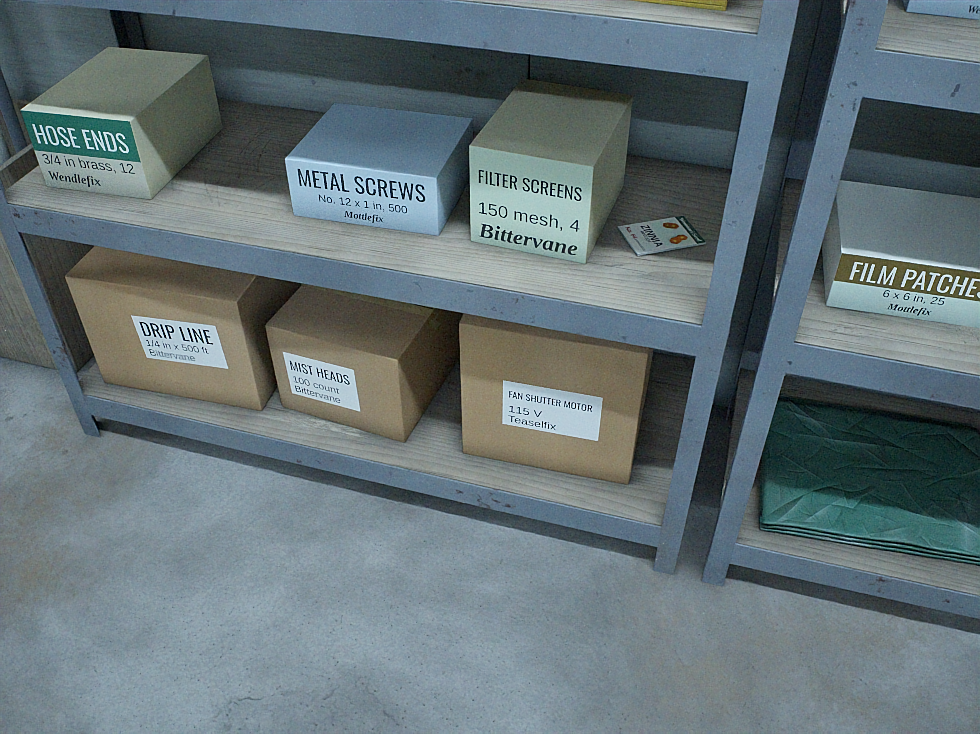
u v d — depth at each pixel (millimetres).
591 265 1323
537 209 1292
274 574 1576
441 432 1669
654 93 1498
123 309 1615
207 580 1566
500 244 1354
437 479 1593
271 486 1728
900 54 923
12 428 1842
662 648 1468
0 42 1817
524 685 1419
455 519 1669
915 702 1391
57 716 1372
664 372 1793
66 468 1760
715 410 1884
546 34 1021
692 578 1570
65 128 1408
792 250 1106
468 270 1313
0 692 1401
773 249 1614
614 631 1492
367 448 1638
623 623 1503
